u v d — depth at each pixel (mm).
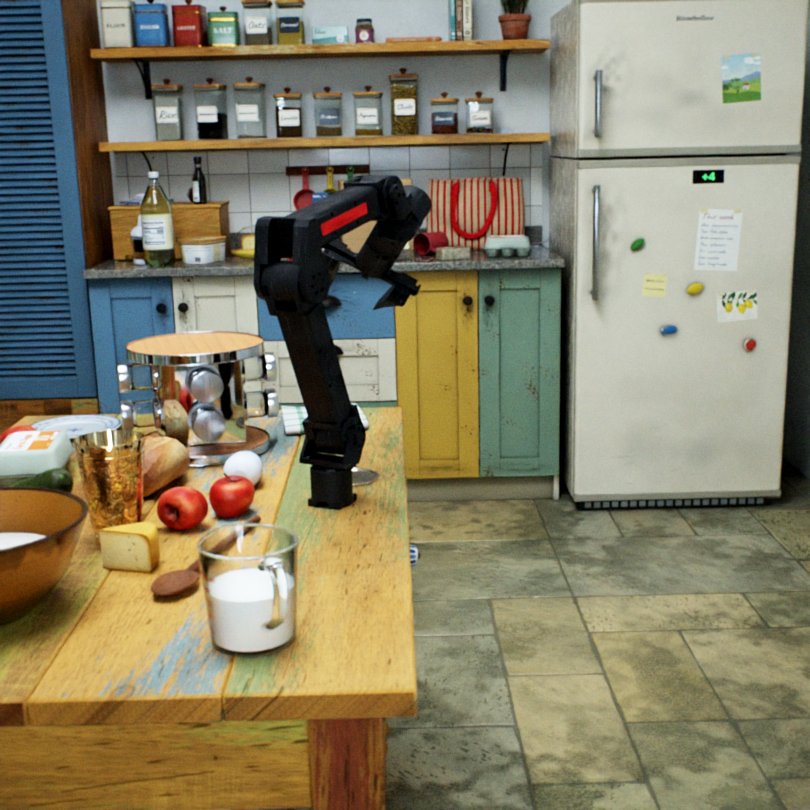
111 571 1421
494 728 2467
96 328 3822
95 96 4034
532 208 4284
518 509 3920
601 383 3750
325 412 1605
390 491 1712
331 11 4109
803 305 4204
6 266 3848
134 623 1259
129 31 3954
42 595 1262
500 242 3829
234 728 1147
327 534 1531
